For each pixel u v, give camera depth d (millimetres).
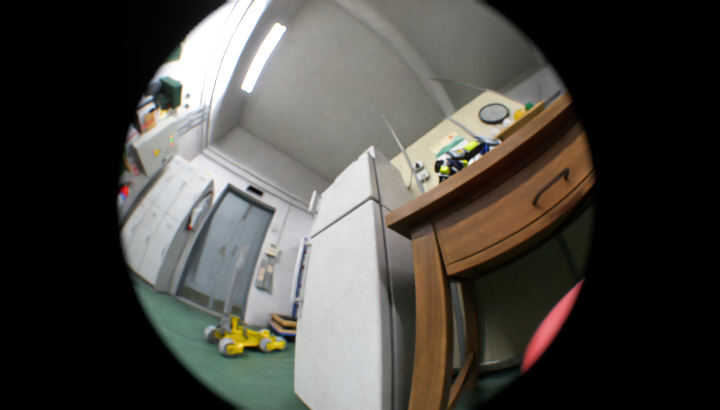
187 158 1339
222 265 1505
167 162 870
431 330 153
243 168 2328
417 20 1082
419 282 223
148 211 540
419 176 1092
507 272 389
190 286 946
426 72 1738
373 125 2931
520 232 129
